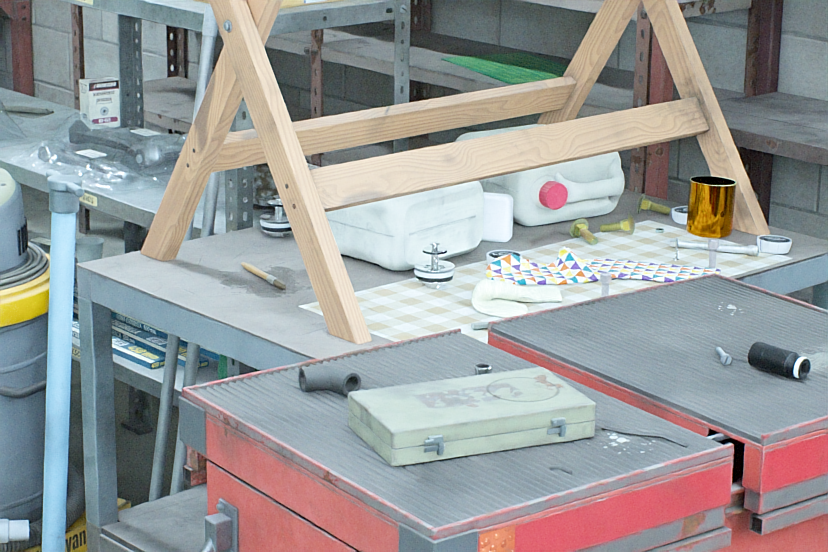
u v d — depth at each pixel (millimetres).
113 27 6542
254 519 2281
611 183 3456
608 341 2578
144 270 3165
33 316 3484
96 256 4376
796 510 2302
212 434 2325
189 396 2358
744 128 4126
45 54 6891
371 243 3173
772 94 4482
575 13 4971
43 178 3908
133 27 4281
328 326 2859
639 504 2146
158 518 3333
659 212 3540
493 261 3161
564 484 2105
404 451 2144
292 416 2293
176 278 3124
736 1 4453
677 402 2360
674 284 2825
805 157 3998
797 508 2302
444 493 2081
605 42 3555
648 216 3533
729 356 2480
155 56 6390
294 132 2882
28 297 3466
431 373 2443
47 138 4218
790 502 2304
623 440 2229
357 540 2098
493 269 3146
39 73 6943
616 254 3287
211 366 3813
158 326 3047
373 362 2484
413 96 5427
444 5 5326
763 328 2642
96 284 3160
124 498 4148
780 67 4523
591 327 2635
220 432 2309
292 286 3090
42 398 3578
